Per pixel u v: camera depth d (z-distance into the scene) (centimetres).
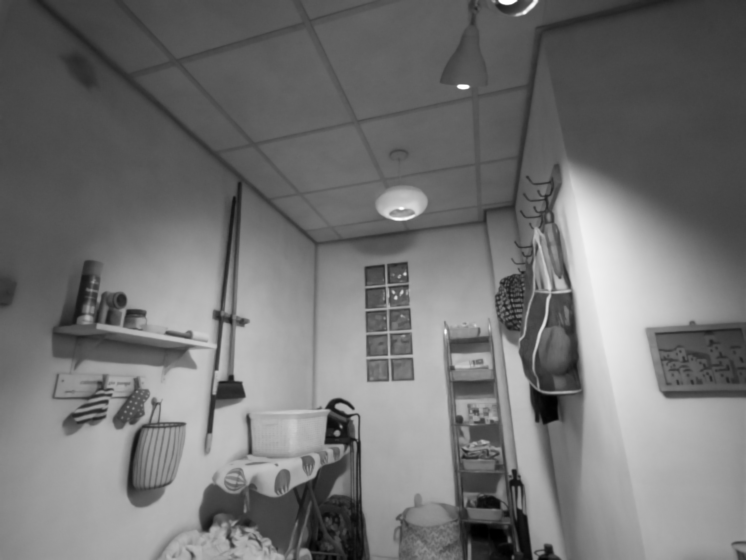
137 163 174.3
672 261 119.8
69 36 149.2
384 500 289.1
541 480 247.2
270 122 203.4
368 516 289.2
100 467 143.8
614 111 137.6
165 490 170.9
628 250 124.1
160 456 156.0
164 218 186.5
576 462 176.8
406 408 302.6
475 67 95.1
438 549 237.4
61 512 129.4
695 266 117.7
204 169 219.2
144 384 164.9
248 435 233.4
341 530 275.7
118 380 153.3
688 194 123.7
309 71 172.0
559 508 240.6
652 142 131.1
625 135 134.3
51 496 127.0
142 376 165.4
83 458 138.1
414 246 337.4
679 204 123.6
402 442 296.6
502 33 155.7
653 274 120.3
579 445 167.0
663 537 102.8
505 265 290.1
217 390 204.4
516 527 239.4
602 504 140.2
